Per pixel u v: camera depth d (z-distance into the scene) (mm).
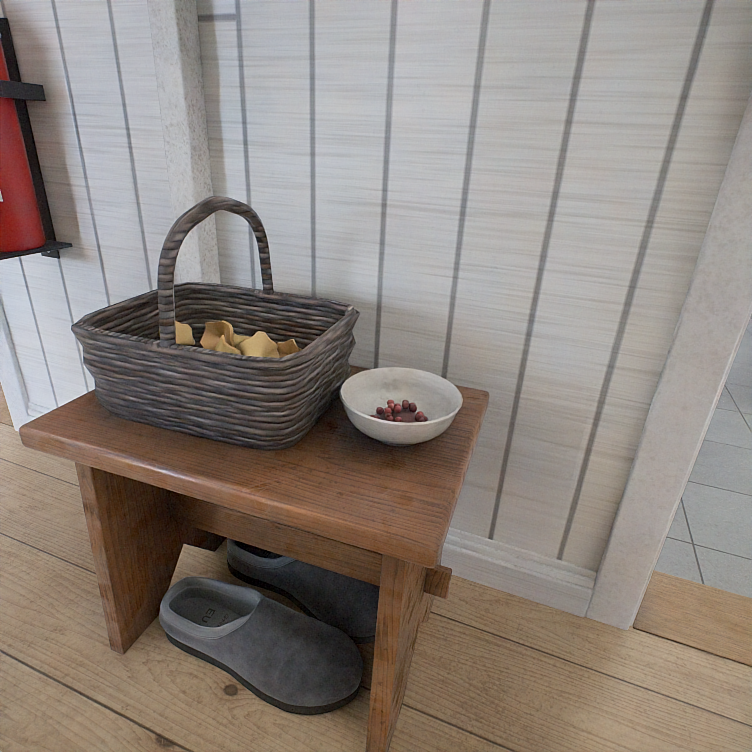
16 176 706
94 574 730
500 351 611
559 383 599
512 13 479
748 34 424
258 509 413
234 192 662
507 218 550
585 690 607
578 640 668
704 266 489
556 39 474
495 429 654
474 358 627
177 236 424
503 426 648
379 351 673
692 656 655
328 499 408
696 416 545
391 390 539
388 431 441
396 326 650
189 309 629
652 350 547
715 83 444
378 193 592
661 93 460
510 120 513
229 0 571
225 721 556
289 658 569
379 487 425
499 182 539
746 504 948
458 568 749
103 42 649
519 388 620
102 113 691
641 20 446
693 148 467
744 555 826
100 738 535
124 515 576
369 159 581
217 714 562
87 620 661
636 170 490
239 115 619
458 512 727
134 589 616
